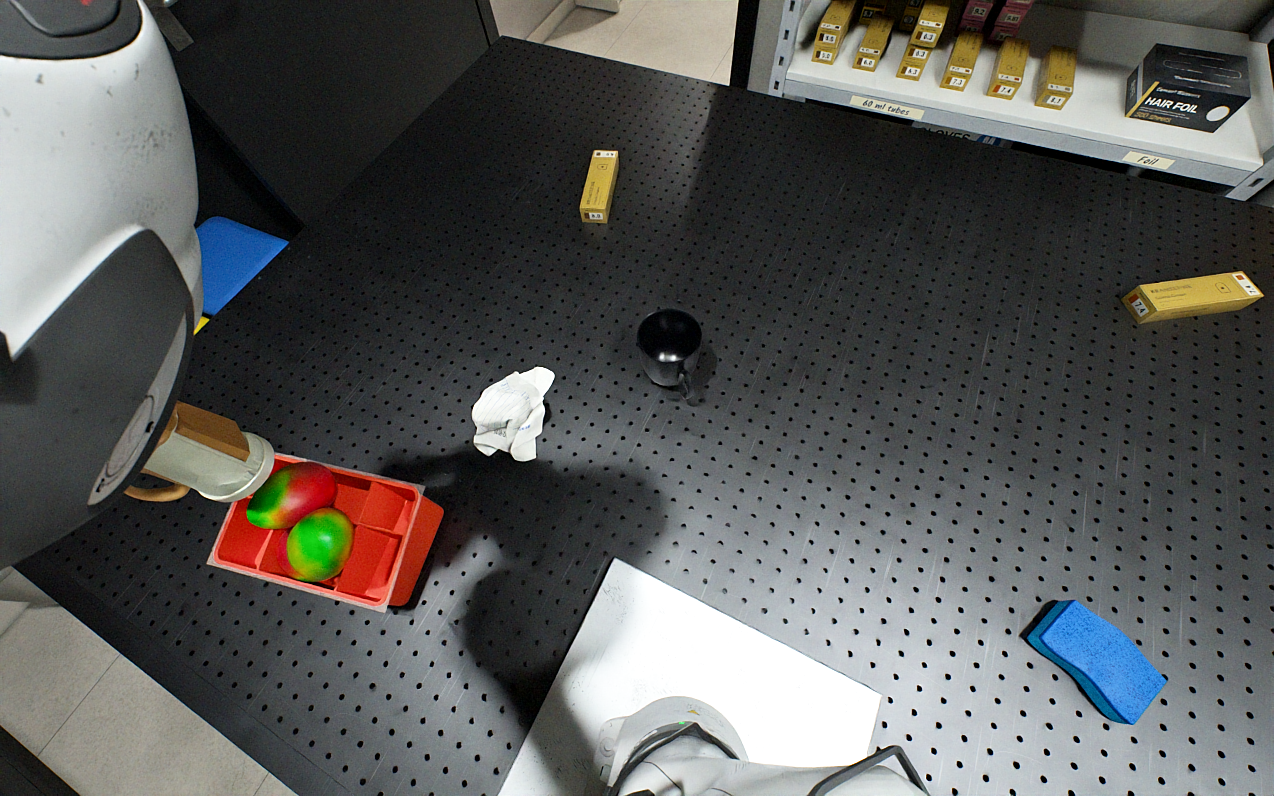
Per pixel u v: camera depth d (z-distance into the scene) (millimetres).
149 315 148
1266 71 943
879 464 647
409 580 592
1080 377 685
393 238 894
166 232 174
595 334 770
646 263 829
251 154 1260
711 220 864
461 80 1110
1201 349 692
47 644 1413
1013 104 946
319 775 534
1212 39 997
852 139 935
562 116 1024
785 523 621
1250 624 540
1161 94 863
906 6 1041
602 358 749
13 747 1279
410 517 568
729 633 560
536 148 983
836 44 1002
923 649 549
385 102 1534
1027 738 507
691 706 509
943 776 498
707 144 955
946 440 656
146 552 657
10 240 118
